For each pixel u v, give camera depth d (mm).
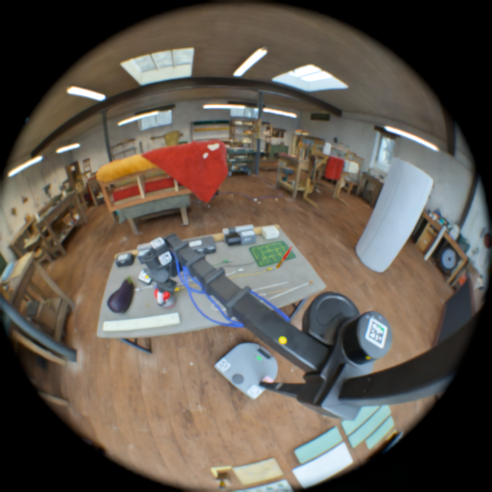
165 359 862
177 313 619
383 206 1242
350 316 235
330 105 3039
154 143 4554
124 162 1225
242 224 2223
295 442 366
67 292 1072
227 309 262
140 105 2973
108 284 706
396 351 720
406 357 615
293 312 1103
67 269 1343
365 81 861
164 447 272
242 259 918
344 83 1317
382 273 1509
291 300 711
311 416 525
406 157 1906
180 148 1383
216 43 718
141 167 1333
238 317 264
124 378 648
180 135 4720
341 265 1638
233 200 2858
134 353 838
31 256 422
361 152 3357
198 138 5060
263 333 224
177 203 1880
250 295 277
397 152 2107
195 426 488
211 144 1508
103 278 1351
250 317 243
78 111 1058
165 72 1533
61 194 2542
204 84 2167
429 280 1275
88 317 948
